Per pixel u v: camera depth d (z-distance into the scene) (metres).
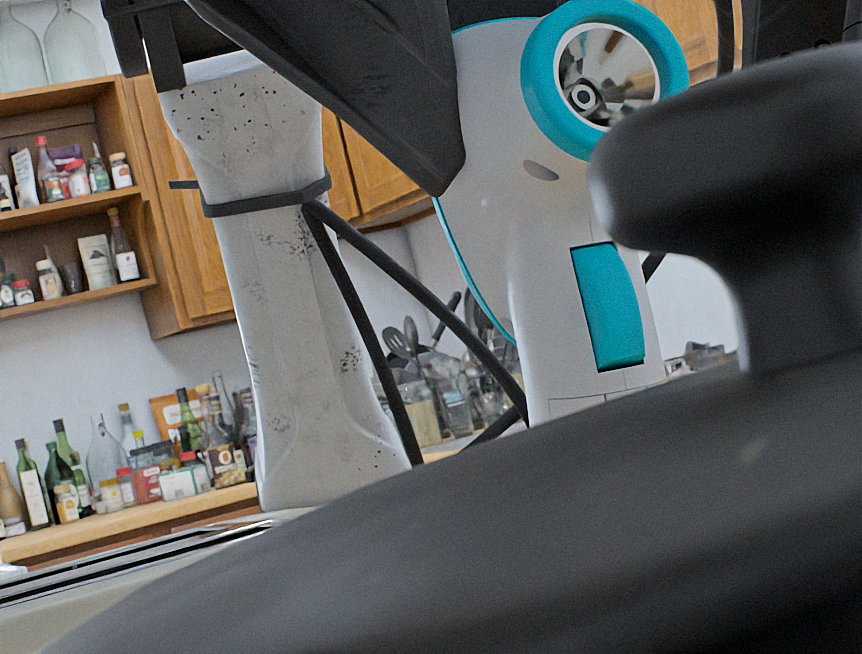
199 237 5.099
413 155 0.390
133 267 5.177
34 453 5.149
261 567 0.105
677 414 0.106
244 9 0.403
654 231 0.114
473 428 4.636
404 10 0.385
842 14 0.473
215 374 5.413
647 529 0.085
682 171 0.110
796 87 0.108
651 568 0.082
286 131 0.700
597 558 0.083
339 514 0.115
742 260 0.115
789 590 0.082
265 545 0.116
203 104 0.692
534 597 0.081
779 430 0.095
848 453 0.090
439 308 0.700
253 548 0.117
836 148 0.108
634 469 0.094
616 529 0.086
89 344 5.256
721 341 4.085
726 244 0.115
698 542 0.083
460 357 5.277
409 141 0.390
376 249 0.700
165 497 4.857
